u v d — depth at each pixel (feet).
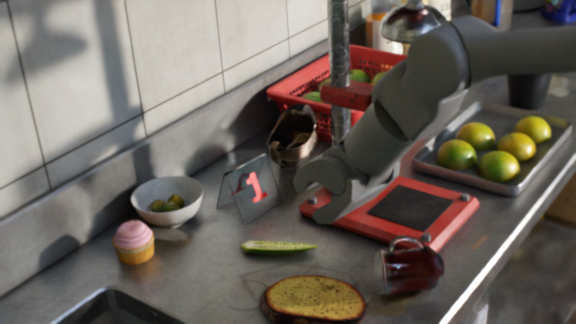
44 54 3.435
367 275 3.509
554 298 6.383
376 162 2.755
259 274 3.566
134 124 4.020
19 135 3.437
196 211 3.932
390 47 5.378
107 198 3.921
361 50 5.264
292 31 4.957
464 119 4.812
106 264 3.706
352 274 3.522
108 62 3.762
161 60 4.060
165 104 4.173
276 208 4.064
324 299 3.278
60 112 3.598
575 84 5.249
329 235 3.813
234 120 4.616
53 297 3.496
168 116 4.217
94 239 3.906
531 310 6.271
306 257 3.662
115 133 3.925
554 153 4.403
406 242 3.618
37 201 3.566
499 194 4.037
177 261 3.695
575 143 4.494
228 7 4.387
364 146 2.728
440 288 3.390
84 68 3.648
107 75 3.779
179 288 3.507
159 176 4.202
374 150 2.707
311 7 5.061
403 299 3.341
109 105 3.842
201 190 3.979
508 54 2.162
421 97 2.425
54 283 3.591
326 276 3.522
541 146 4.459
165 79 4.122
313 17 5.109
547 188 4.070
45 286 3.574
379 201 3.927
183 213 3.828
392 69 2.507
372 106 2.662
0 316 3.391
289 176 4.355
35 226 3.579
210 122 4.439
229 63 4.525
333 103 3.759
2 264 3.472
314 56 5.142
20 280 3.583
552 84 5.269
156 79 4.066
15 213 3.479
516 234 3.736
